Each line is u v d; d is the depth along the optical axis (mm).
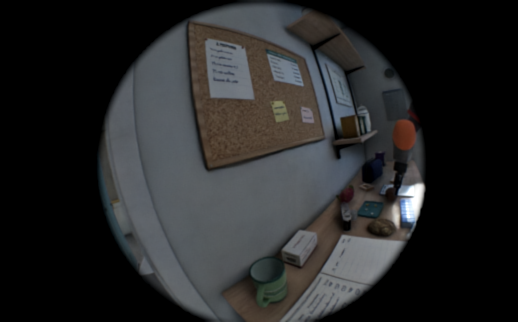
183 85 319
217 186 378
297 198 593
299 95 611
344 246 424
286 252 428
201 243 338
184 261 302
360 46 1111
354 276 293
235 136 402
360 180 1000
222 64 373
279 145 509
